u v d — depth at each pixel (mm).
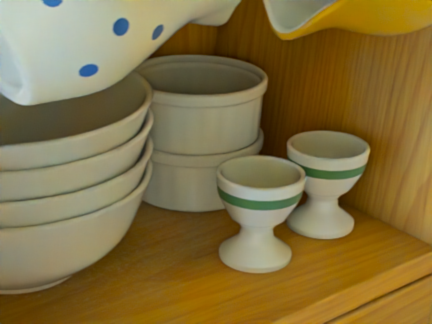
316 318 466
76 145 392
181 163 533
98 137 398
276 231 535
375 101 530
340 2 329
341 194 522
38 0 247
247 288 473
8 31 248
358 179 560
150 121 446
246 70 578
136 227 534
